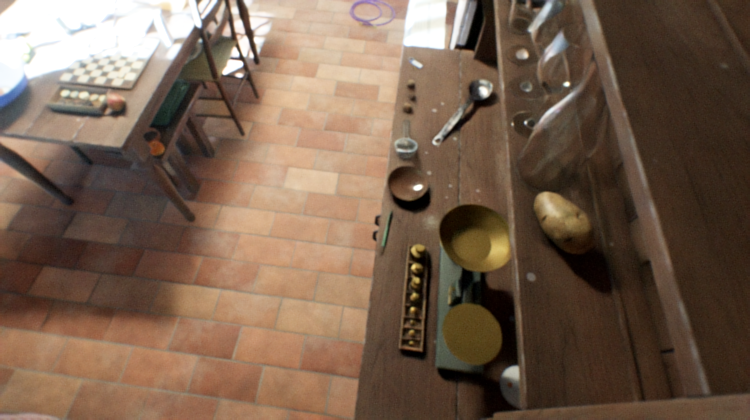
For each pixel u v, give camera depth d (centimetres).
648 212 31.7
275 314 179.9
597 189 68.5
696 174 33.2
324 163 226.0
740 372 24.9
